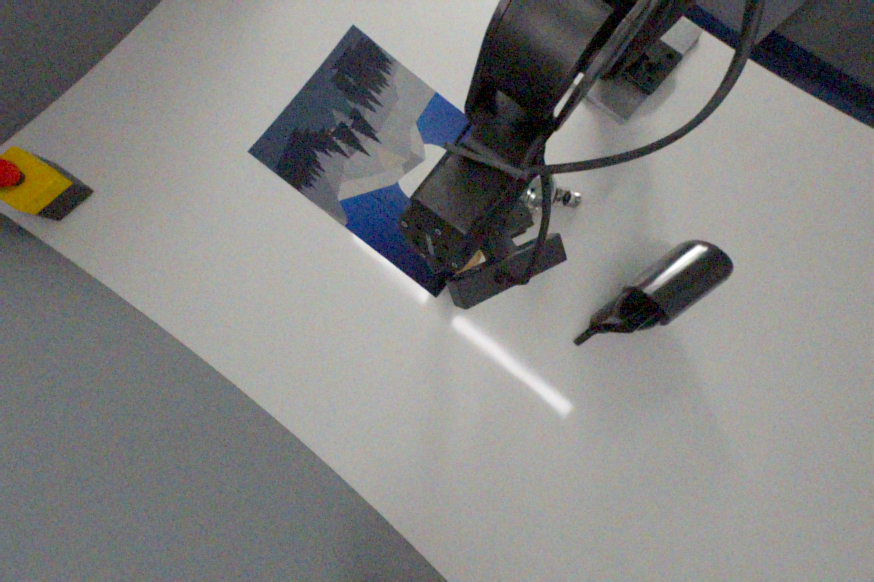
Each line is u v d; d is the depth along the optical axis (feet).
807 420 2.087
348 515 1.825
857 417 2.091
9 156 2.041
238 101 2.269
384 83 2.284
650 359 2.115
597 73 0.758
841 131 2.246
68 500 1.110
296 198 2.210
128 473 1.270
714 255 1.761
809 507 2.046
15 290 1.700
